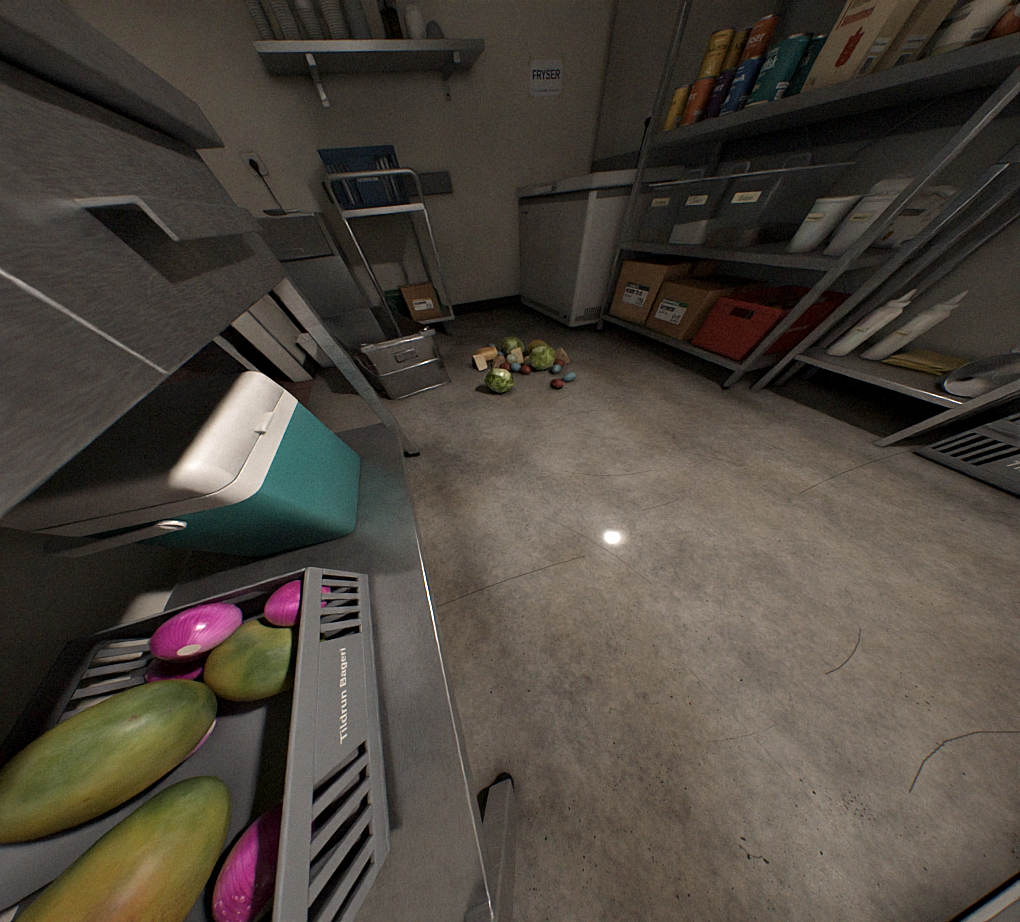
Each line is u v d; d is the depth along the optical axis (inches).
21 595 14.42
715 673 20.18
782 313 36.67
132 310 6.03
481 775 17.42
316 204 62.03
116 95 7.92
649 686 19.93
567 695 19.91
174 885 8.89
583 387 51.88
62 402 4.22
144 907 8.34
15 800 7.58
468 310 93.79
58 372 4.34
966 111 27.79
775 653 20.76
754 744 17.50
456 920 9.76
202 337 7.72
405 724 13.62
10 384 3.78
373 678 14.45
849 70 25.99
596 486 34.00
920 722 17.65
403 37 47.77
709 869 14.43
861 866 14.17
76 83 7.15
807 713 18.33
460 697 20.28
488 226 75.00
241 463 13.66
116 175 7.33
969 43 21.04
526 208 67.89
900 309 31.70
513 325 81.46
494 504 33.16
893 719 17.83
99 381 4.82
